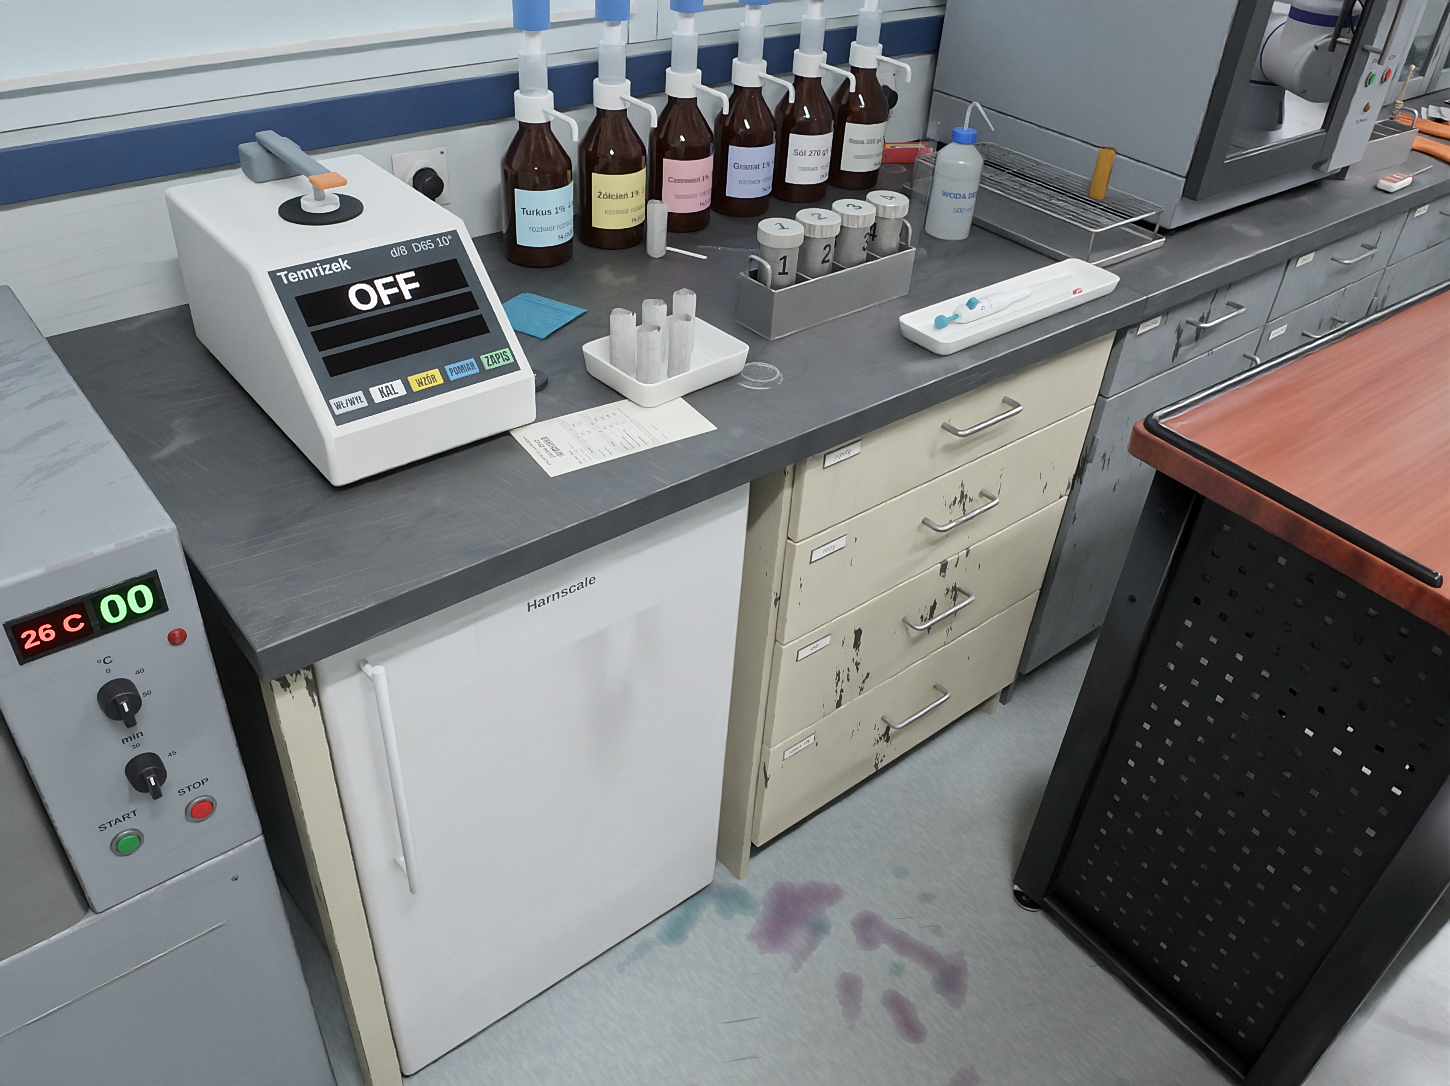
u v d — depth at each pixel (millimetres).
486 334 1211
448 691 1204
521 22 1443
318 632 994
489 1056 1612
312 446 1141
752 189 1798
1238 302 1970
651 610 1361
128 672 970
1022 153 2020
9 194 1265
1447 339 1607
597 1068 1609
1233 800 1499
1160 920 1679
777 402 1356
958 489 1656
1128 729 1607
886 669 1796
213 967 1218
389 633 1109
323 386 1111
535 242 1592
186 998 1214
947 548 1725
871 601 1656
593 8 1679
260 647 964
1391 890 1317
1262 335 2119
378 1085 1468
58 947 1067
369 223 1206
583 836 1512
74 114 1322
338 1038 1618
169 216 1272
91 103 1328
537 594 1218
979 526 1757
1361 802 1345
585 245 1698
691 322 1332
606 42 1546
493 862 1411
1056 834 1759
